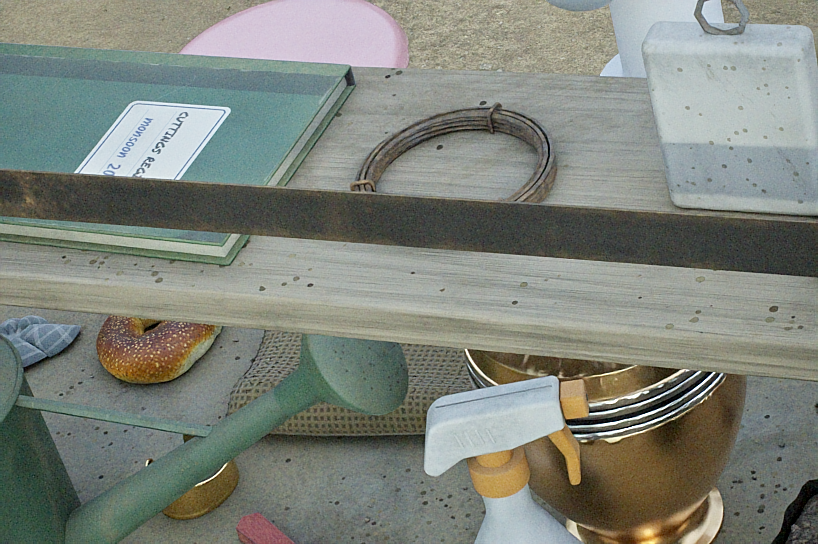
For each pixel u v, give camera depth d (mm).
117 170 1189
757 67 1010
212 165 1173
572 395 1268
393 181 1152
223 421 1453
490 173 1139
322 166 1176
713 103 1033
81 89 1259
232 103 1214
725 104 1030
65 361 1760
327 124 1202
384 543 1531
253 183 1153
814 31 3301
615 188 1107
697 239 973
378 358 1390
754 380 1575
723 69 1018
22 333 1771
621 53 1713
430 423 1284
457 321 1063
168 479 1477
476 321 1058
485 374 1360
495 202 1003
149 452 1656
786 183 1047
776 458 1512
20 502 1486
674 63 1026
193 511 1588
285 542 1535
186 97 1229
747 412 1552
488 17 3519
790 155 1036
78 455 1671
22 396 1470
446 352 1635
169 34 3686
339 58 1781
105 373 1738
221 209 1070
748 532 1466
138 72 1259
